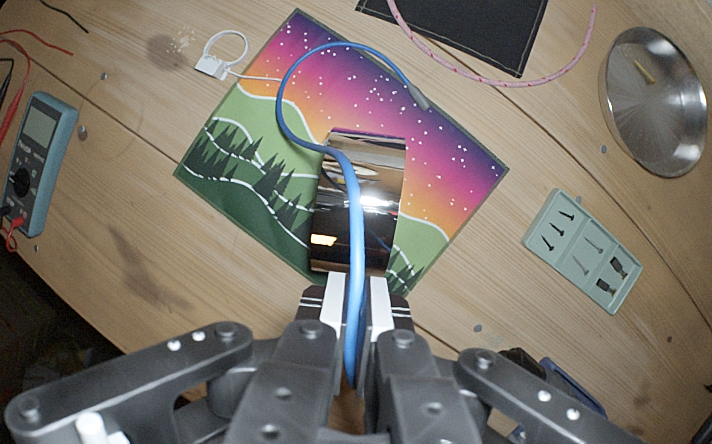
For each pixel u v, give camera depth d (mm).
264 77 310
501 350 350
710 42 217
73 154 323
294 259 352
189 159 327
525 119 321
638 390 398
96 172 329
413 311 366
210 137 323
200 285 359
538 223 330
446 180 334
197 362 72
